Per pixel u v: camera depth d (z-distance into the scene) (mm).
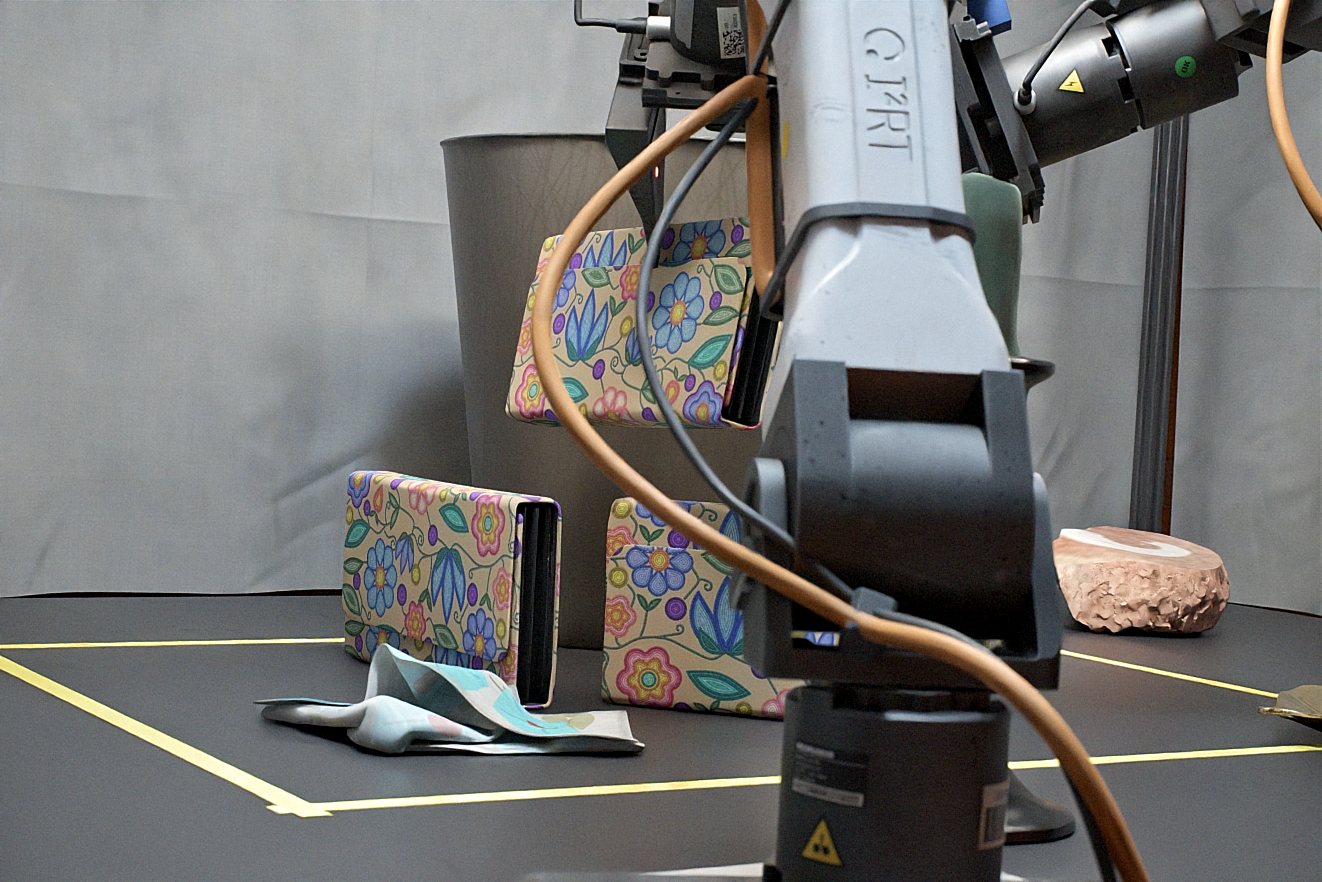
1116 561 1571
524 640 1088
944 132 685
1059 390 1889
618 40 1652
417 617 1156
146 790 849
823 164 675
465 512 1116
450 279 1596
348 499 1229
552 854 779
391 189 1573
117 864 729
